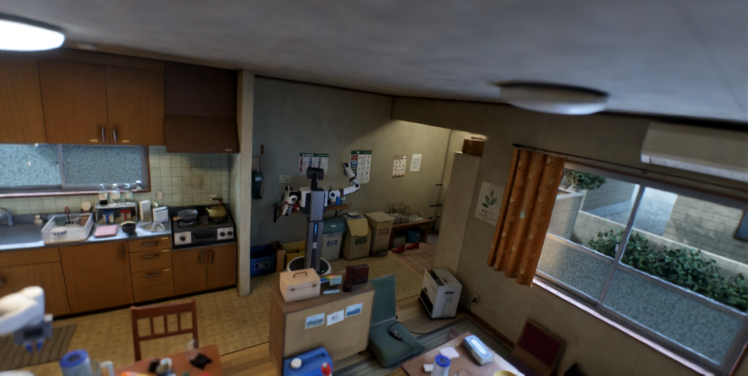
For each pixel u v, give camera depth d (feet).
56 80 7.395
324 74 7.586
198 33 3.633
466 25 2.083
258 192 12.078
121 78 8.136
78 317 8.651
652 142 6.117
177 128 8.923
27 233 8.458
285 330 7.054
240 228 10.090
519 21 1.840
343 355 8.365
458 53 3.057
